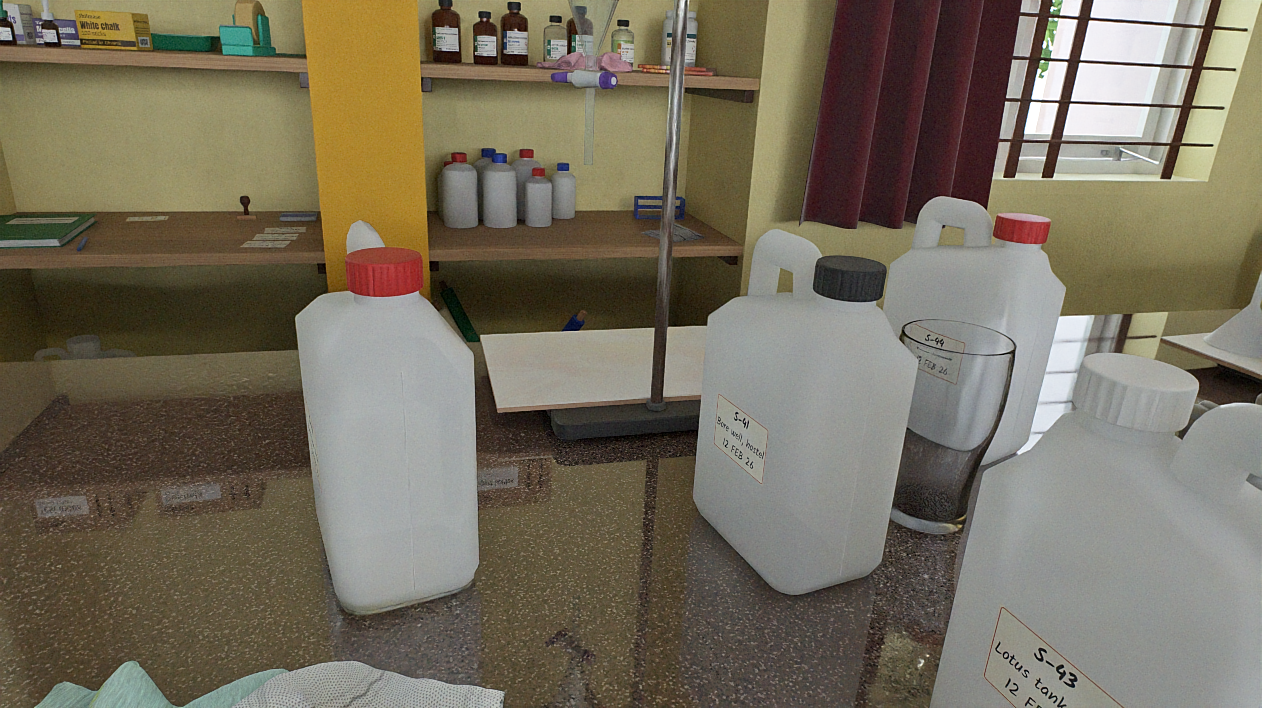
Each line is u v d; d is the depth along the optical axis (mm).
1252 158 2580
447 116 2431
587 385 784
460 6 2333
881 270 475
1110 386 322
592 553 569
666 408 758
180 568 532
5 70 2112
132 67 2181
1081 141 2412
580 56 2121
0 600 494
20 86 2133
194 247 1944
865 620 513
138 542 557
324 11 1770
